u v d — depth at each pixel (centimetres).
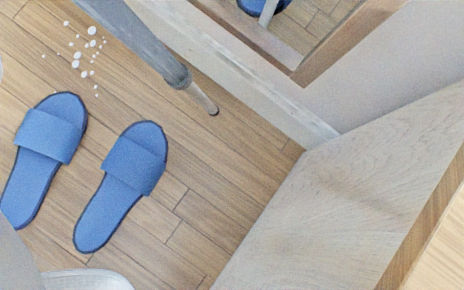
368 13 58.7
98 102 110.1
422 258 36.9
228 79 108.4
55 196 105.9
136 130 107.7
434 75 66.3
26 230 104.1
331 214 68.8
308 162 103.2
